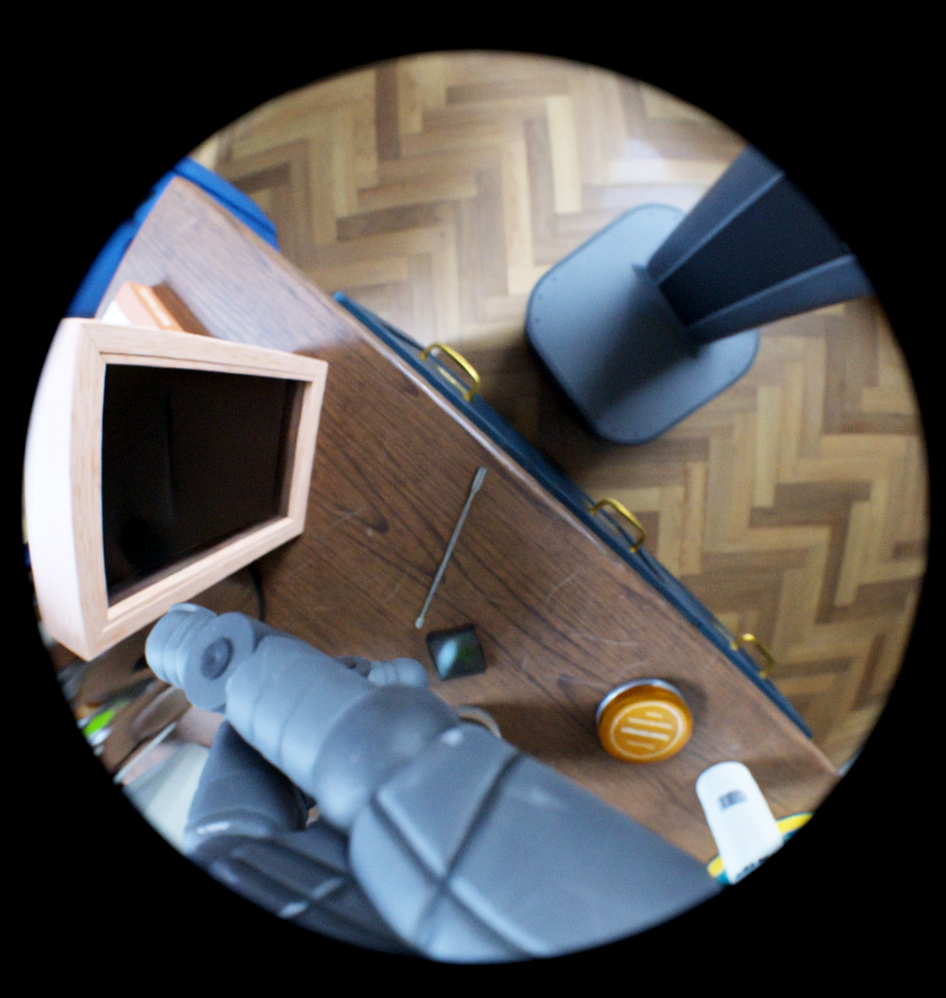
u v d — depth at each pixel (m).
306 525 0.305
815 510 1.103
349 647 0.328
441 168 0.999
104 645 0.141
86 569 0.127
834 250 0.339
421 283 1.082
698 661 0.296
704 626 0.625
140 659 0.204
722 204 0.458
